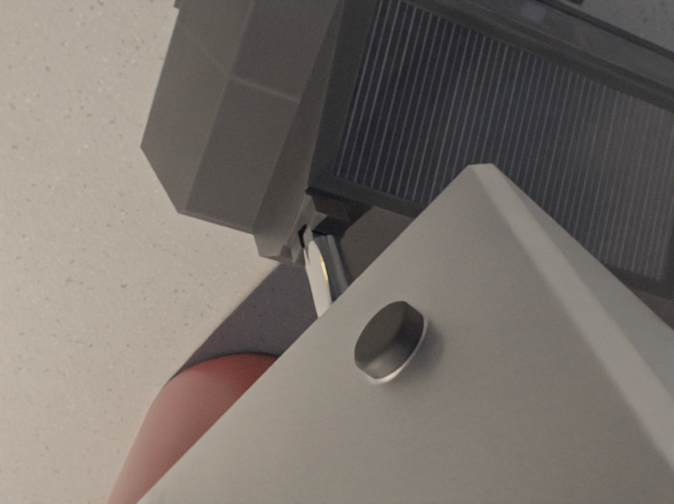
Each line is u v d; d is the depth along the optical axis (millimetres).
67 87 220
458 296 52
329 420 56
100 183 236
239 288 261
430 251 60
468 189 62
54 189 234
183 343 268
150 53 219
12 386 267
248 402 72
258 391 72
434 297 55
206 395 242
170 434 227
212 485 66
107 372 270
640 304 67
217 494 64
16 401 270
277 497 54
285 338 274
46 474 288
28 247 242
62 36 213
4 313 252
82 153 230
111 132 229
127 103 225
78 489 293
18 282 248
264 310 267
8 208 235
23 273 247
